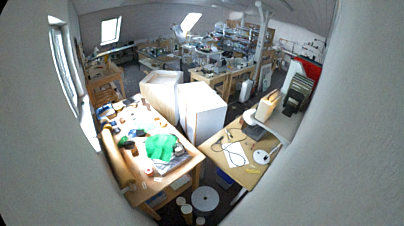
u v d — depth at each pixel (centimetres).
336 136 10.8
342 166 6.6
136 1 278.7
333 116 15.2
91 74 246.1
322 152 12.9
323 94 35.4
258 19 732.2
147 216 115.3
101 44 428.7
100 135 108.4
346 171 5.6
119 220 40.4
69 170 26.0
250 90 338.3
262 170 127.8
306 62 101.0
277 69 625.9
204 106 178.7
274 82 487.2
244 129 170.6
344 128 9.5
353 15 12.5
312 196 8.5
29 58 13.3
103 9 273.1
